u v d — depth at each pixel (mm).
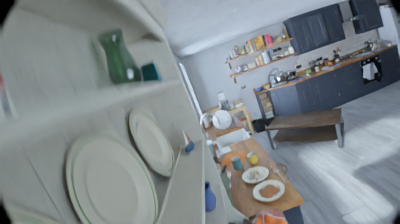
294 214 1074
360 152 2479
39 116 113
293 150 3273
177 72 861
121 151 478
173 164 739
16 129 94
